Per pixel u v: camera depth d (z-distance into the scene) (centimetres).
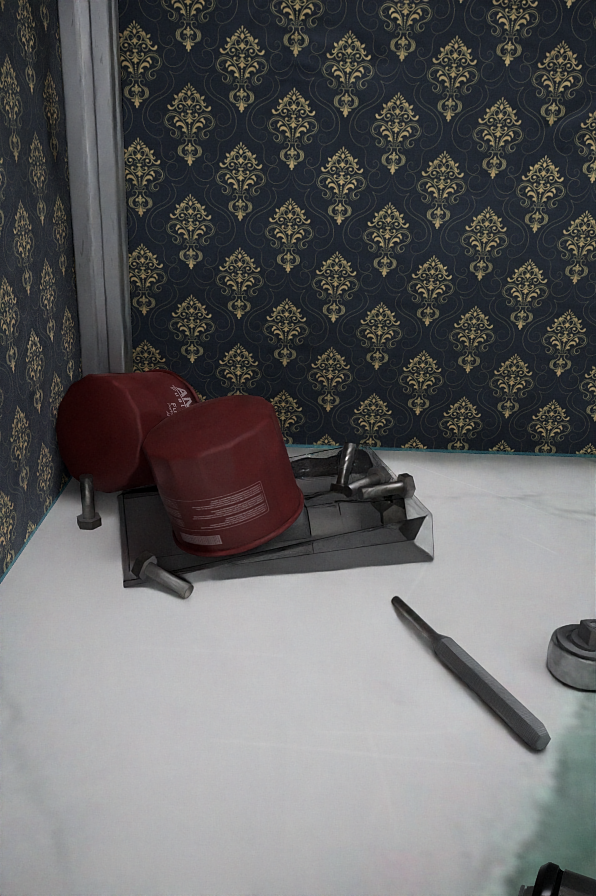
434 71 63.7
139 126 65.1
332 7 61.9
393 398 74.5
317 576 53.1
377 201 67.6
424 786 35.7
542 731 37.7
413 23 62.4
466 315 71.5
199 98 64.4
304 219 68.1
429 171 66.7
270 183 66.9
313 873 31.1
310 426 75.5
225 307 71.0
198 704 40.3
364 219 68.1
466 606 50.3
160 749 37.2
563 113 65.0
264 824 33.3
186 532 51.9
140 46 62.9
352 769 36.5
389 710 40.5
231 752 37.2
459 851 32.4
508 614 49.6
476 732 39.2
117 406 57.6
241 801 34.4
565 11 62.2
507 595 51.7
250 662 43.8
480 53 63.3
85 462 59.7
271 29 62.5
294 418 75.2
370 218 68.1
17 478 53.1
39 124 55.2
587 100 64.6
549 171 66.8
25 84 52.0
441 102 64.6
